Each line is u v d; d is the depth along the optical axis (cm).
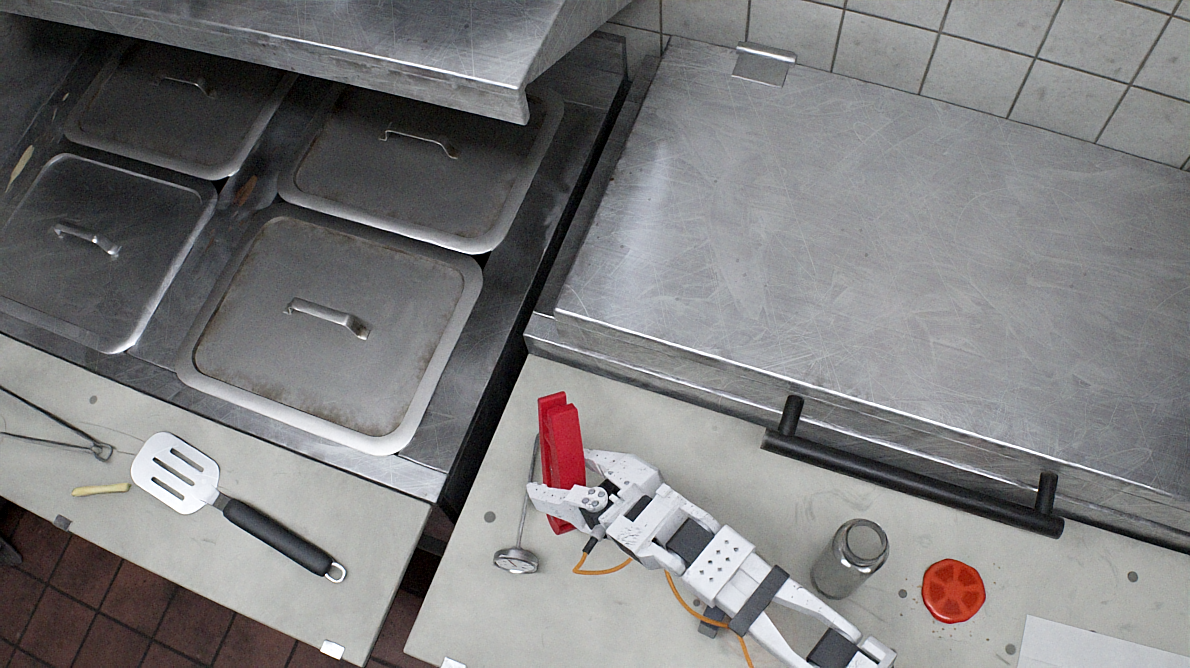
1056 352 87.1
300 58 79.7
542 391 102.0
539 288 111.6
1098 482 82.9
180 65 128.4
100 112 126.1
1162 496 80.5
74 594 187.4
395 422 101.7
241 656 179.5
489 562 94.3
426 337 105.9
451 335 105.3
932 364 87.7
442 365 103.7
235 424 103.2
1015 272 91.2
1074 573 88.5
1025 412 84.8
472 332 105.8
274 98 123.2
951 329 89.1
